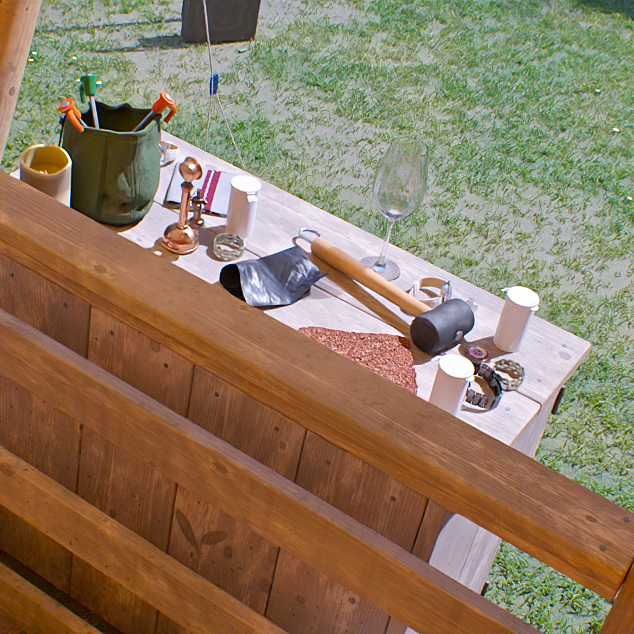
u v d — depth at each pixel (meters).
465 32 4.679
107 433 1.704
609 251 3.583
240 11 4.218
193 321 1.478
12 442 2.101
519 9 4.920
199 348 1.470
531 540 1.317
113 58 4.022
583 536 1.301
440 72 4.338
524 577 2.519
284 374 1.428
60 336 1.895
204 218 2.001
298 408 1.423
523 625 1.455
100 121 1.987
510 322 1.823
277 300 1.840
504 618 1.459
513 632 1.445
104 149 1.865
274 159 3.689
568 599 2.489
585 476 2.796
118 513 2.023
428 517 1.633
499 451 1.385
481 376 1.791
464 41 4.594
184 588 1.770
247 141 3.743
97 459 1.987
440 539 1.665
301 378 1.428
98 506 2.045
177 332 1.479
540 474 1.367
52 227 1.581
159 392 1.824
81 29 4.143
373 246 2.021
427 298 1.929
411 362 1.769
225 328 1.477
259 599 1.917
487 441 1.395
